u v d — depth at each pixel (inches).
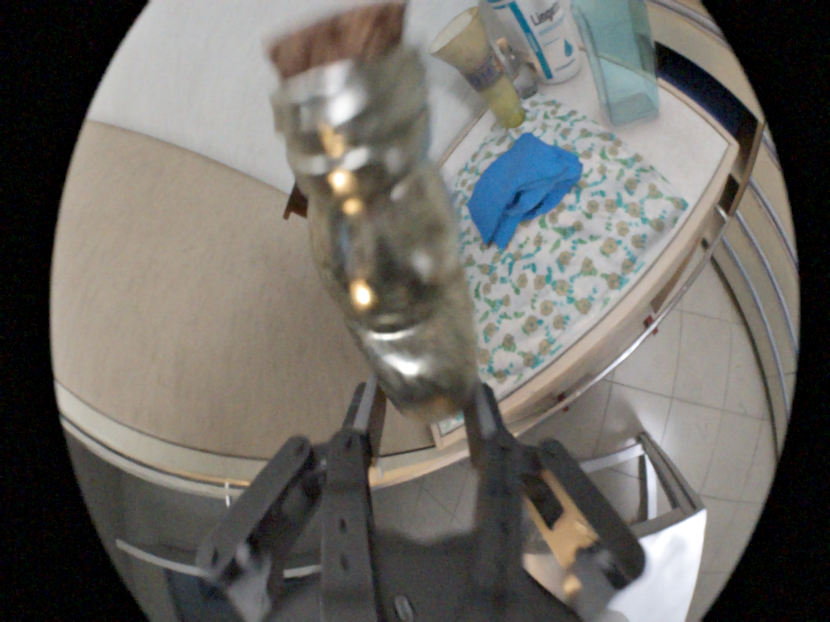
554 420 33.09
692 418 14.41
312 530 57.74
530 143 8.16
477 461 3.23
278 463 2.26
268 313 8.98
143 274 4.05
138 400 2.69
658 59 7.43
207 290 6.81
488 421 3.20
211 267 7.35
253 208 10.96
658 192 5.20
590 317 7.30
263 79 8.04
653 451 13.74
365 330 2.25
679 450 14.91
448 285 2.30
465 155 14.63
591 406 28.82
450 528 41.96
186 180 7.20
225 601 30.77
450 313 2.34
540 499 2.59
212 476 4.11
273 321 9.01
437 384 2.30
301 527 2.20
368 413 3.33
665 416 18.53
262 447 6.05
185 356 5.02
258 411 6.61
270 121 10.20
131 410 2.29
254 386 6.96
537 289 9.28
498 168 10.56
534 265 9.57
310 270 12.39
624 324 8.53
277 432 6.79
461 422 10.89
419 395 2.31
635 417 22.62
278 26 6.06
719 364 11.75
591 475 25.55
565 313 8.13
